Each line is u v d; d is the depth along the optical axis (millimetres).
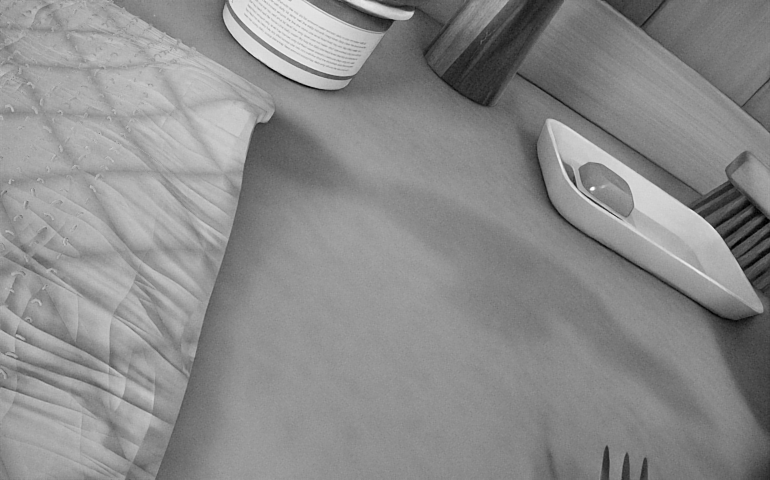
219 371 151
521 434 199
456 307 230
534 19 393
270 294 180
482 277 258
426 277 233
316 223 218
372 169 271
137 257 148
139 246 150
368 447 161
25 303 123
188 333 146
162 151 181
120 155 170
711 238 455
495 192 331
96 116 177
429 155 317
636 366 278
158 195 165
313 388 164
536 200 357
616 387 255
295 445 149
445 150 333
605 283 326
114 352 128
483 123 402
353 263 214
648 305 338
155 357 135
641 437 239
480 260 267
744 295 403
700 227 460
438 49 416
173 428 134
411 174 289
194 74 205
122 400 123
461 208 293
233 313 167
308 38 270
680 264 357
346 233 224
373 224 239
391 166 283
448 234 268
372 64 363
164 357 137
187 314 150
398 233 245
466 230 280
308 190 230
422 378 191
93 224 147
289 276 190
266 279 184
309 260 201
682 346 324
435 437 177
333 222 225
